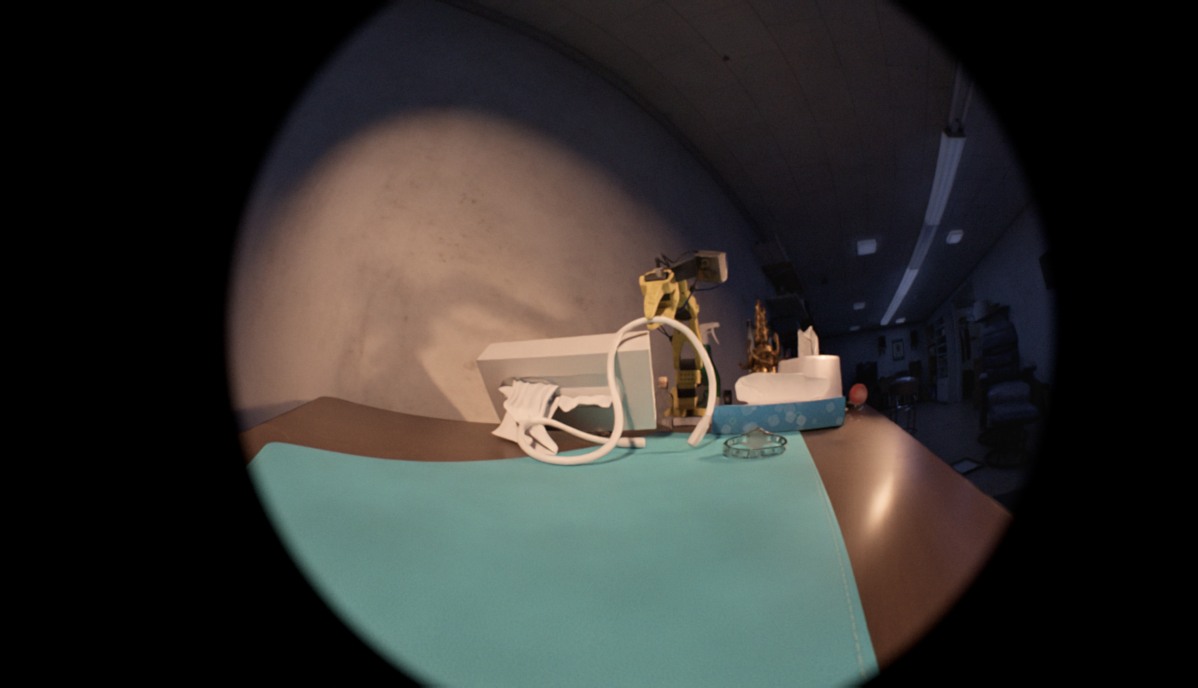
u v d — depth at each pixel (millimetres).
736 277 1649
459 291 471
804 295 3837
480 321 504
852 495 106
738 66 777
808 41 449
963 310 3002
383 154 273
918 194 1102
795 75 715
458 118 420
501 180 550
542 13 427
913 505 55
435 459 165
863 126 839
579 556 80
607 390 382
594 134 823
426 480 112
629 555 84
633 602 51
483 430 356
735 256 1701
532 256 618
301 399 136
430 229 414
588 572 68
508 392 366
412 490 89
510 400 332
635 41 687
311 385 164
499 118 523
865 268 2667
